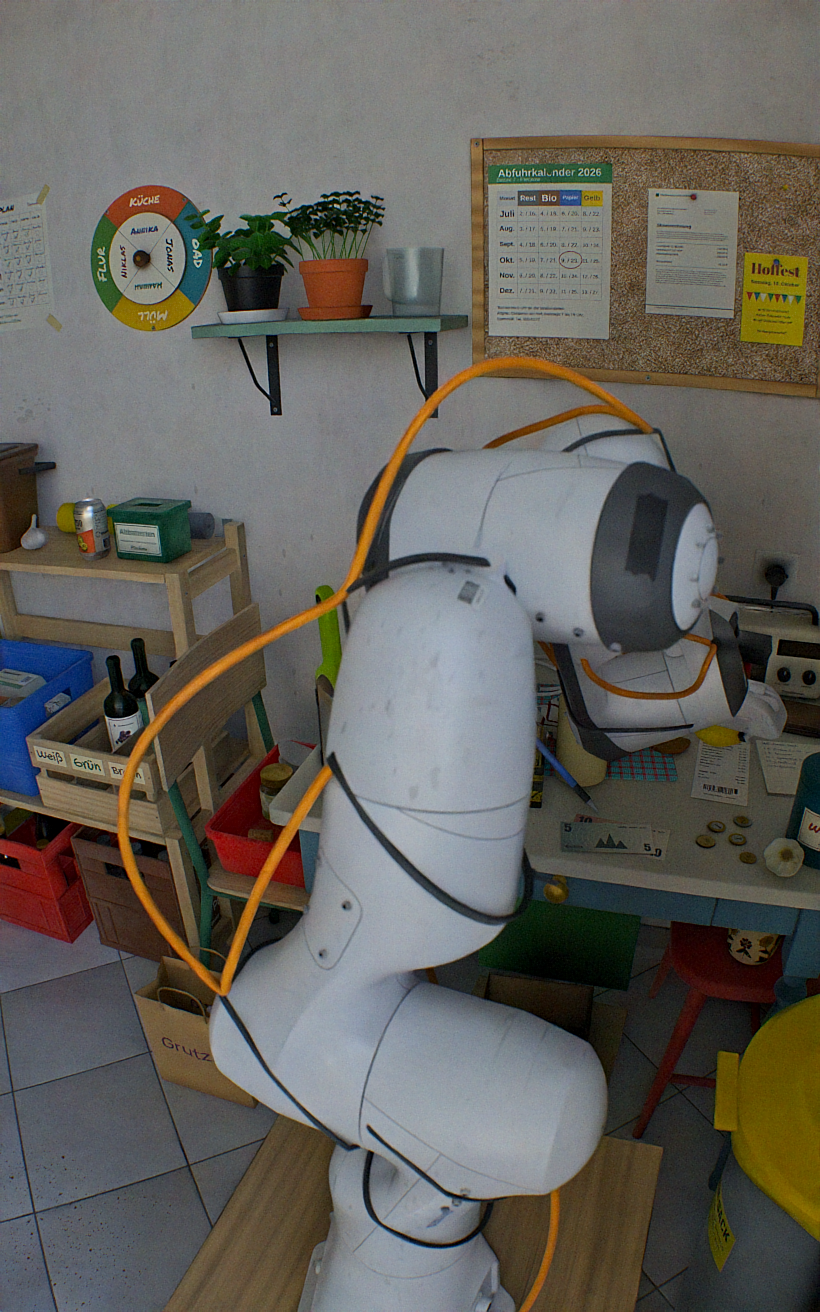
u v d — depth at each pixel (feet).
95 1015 5.489
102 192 4.950
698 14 3.558
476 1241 1.812
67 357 5.546
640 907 3.464
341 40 4.144
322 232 4.461
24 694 5.960
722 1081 2.765
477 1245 1.843
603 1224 2.187
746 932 3.868
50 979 5.789
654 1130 4.588
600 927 5.495
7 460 5.282
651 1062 5.081
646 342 4.371
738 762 3.924
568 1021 5.209
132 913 5.815
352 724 1.315
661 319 4.293
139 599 6.214
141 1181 4.294
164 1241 3.939
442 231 4.479
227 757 6.013
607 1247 2.114
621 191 4.067
